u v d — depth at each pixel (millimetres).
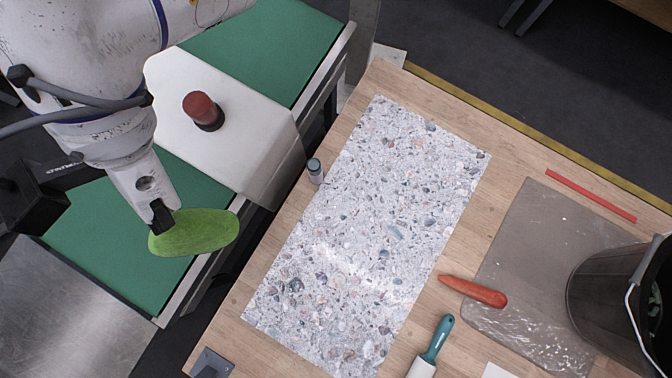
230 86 706
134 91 307
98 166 345
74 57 250
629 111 1813
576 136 1791
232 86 706
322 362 773
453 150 854
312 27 1025
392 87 885
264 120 693
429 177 843
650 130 1794
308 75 999
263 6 1039
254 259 814
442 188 838
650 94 1829
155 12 284
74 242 922
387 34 1897
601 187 837
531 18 1737
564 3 1924
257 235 1716
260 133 689
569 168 846
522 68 1858
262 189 797
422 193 837
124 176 353
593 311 674
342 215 829
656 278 778
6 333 889
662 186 1743
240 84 708
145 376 1607
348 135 864
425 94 881
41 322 893
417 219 826
